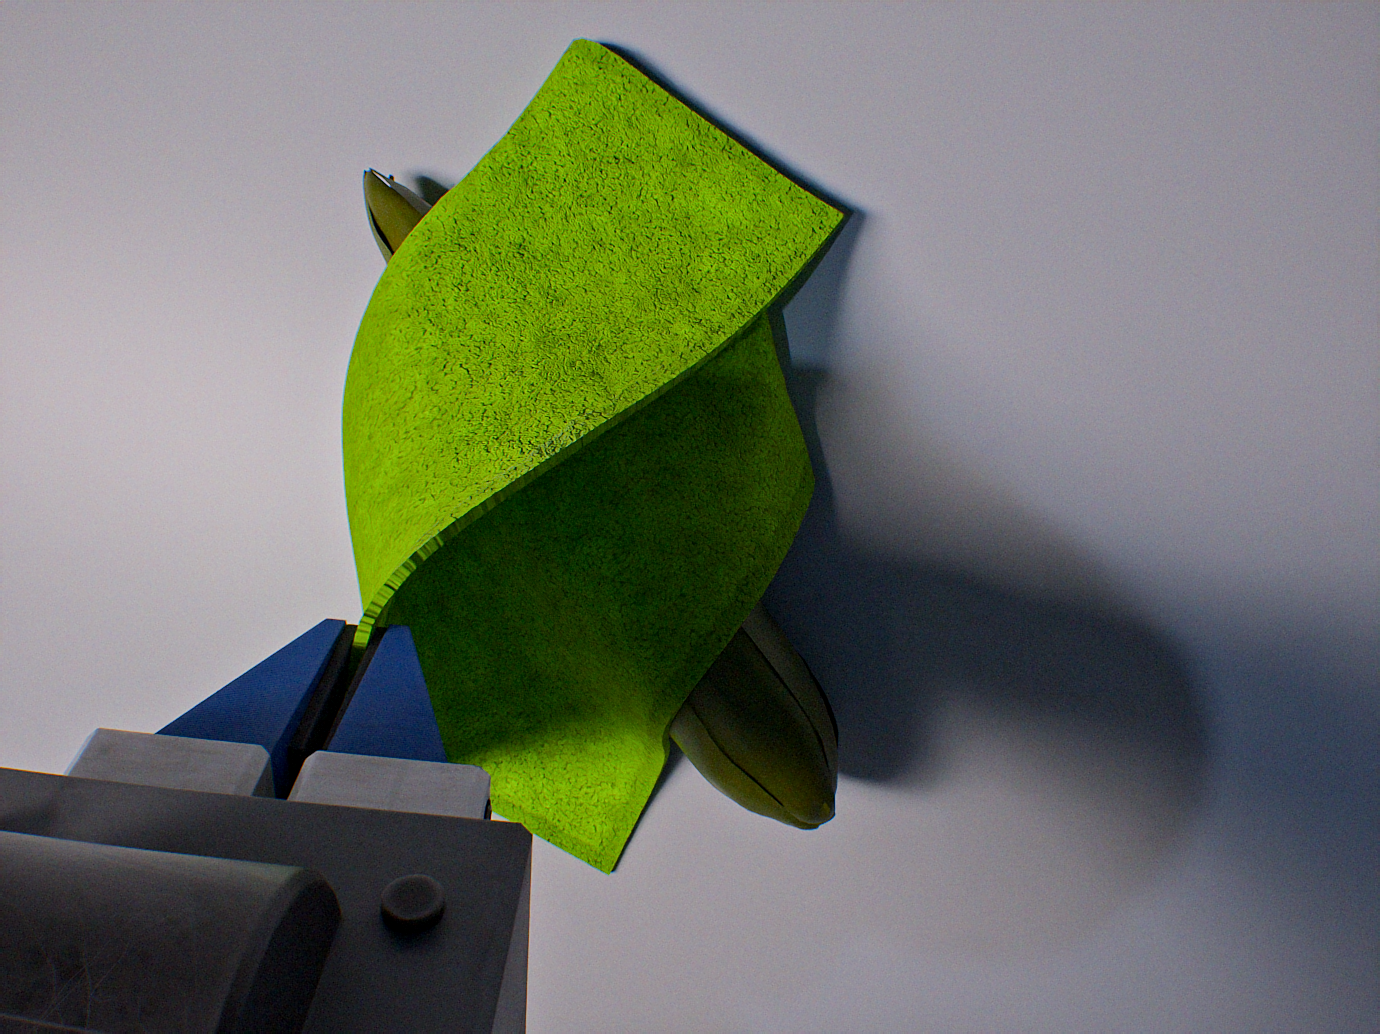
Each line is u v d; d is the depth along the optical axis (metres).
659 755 0.285
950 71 0.269
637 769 0.295
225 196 0.293
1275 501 0.273
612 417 0.210
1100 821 0.289
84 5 0.291
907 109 0.271
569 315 0.238
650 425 0.258
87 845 0.103
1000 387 0.277
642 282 0.249
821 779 0.260
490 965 0.112
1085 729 0.286
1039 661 0.285
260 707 0.157
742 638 0.257
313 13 0.284
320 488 0.301
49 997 0.085
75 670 0.316
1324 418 0.270
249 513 0.304
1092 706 0.285
